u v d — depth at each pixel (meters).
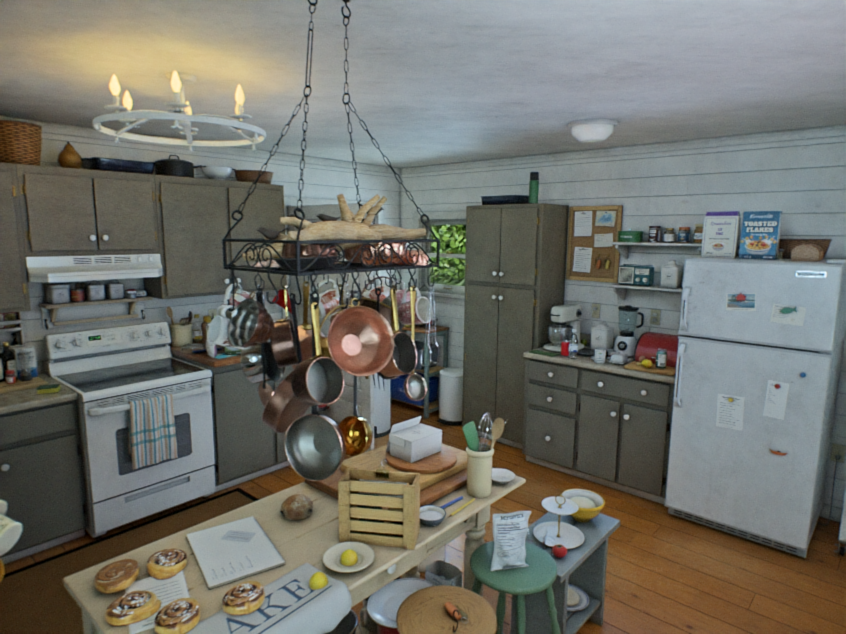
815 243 3.276
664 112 3.016
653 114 3.069
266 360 1.775
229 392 3.796
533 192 4.491
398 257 1.635
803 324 2.950
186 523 3.467
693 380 3.354
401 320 1.759
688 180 3.932
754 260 3.133
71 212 3.303
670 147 3.977
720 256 3.398
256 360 1.637
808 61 2.109
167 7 1.643
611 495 3.891
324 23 1.760
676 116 3.117
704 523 3.479
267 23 1.763
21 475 2.982
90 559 3.081
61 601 2.732
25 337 3.469
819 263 2.877
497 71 2.271
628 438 3.799
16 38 1.920
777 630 2.577
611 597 2.803
